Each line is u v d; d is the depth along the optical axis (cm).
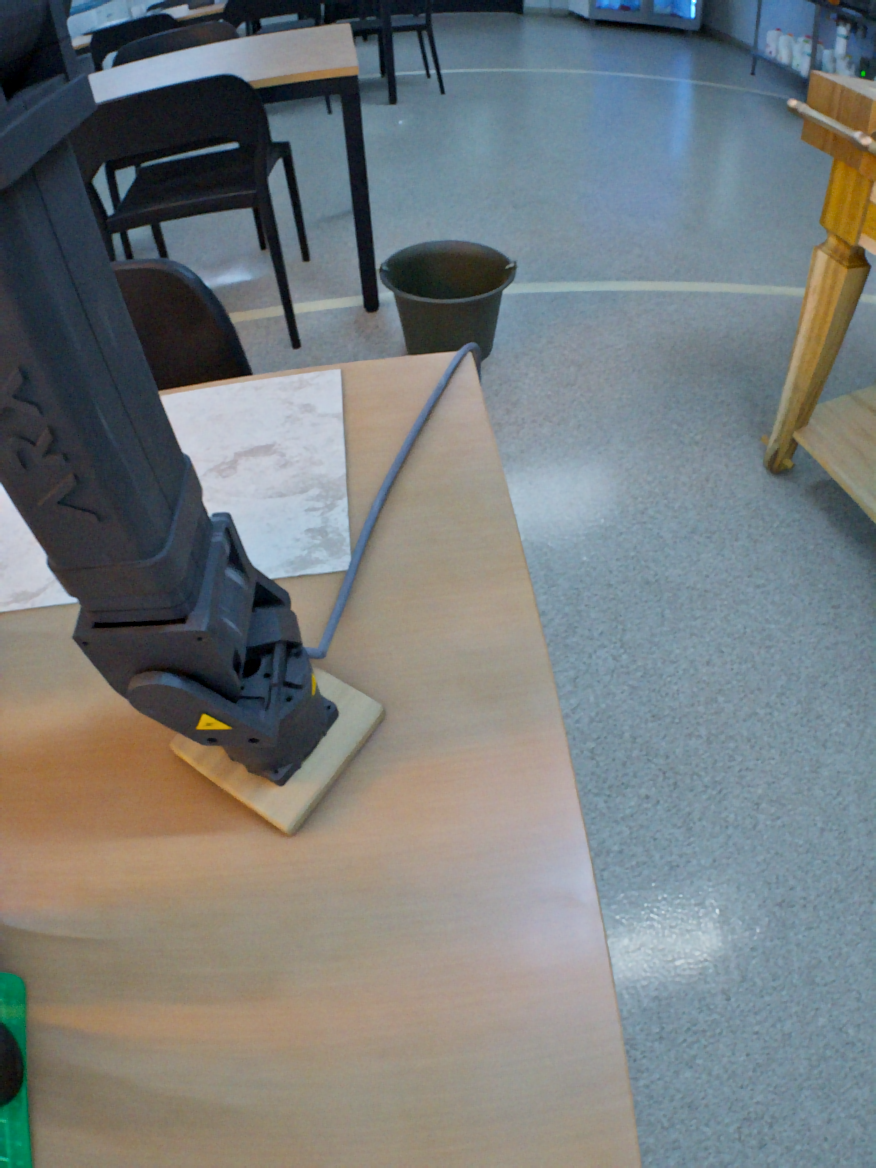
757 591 134.4
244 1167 26.9
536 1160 26.8
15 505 22.1
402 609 46.2
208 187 159.0
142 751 41.1
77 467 20.8
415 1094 29.4
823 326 118.0
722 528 144.1
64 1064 29.7
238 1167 26.9
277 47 162.2
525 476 154.7
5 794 39.4
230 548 31.2
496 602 46.2
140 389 22.7
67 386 18.4
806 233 230.9
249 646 34.6
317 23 281.6
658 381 172.9
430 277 179.5
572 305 194.4
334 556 48.7
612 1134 27.3
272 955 33.9
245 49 166.1
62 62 14.1
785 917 97.4
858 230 98.4
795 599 132.7
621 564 139.8
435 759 40.2
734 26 495.8
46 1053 30.0
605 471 154.7
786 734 116.3
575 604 134.9
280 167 275.0
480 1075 29.8
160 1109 28.6
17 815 38.6
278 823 37.2
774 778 111.8
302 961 33.7
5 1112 27.3
